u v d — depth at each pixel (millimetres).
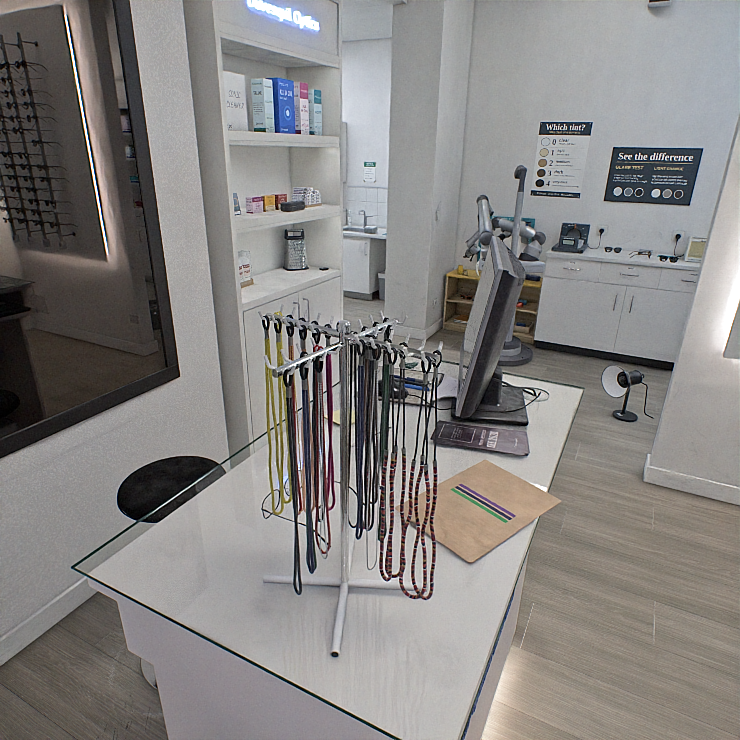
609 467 2964
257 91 2420
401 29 4092
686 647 1888
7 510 1707
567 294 4417
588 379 4115
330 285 3112
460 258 5215
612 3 4000
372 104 5850
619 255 4297
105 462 2010
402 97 4262
